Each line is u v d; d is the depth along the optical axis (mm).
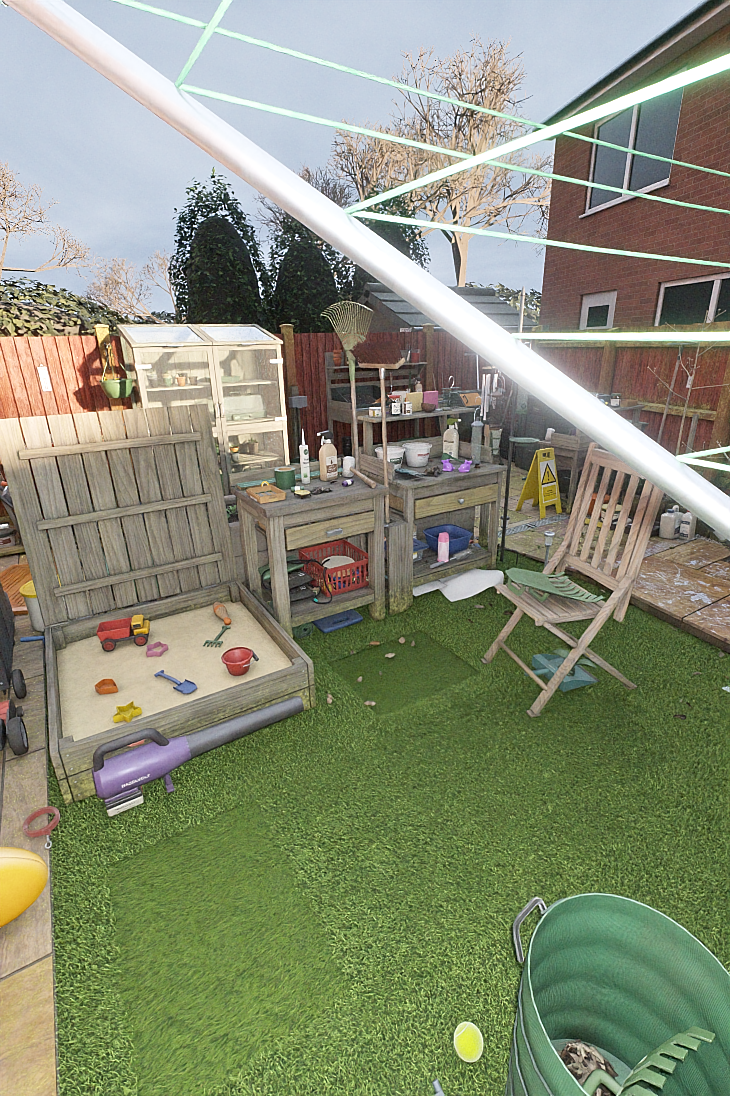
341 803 1833
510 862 1602
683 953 957
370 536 2846
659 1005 1025
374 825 1737
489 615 3049
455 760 2009
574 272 8430
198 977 1336
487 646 2755
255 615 2769
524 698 2336
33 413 4496
